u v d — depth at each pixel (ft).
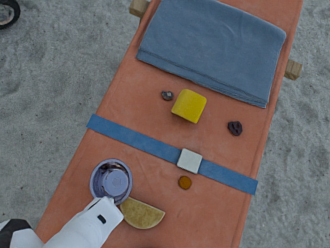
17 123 4.577
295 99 5.409
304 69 5.647
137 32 3.352
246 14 3.492
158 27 3.347
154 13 3.471
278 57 3.512
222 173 2.973
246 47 3.438
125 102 3.076
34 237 1.817
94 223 1.919
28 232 1.802
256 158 3.064
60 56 5.033
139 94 3.133
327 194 4.913
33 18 5.190
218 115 3.188
